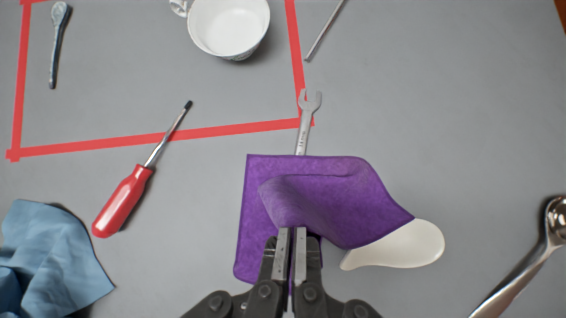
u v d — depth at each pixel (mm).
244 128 288
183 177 283
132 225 277
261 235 256
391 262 235
